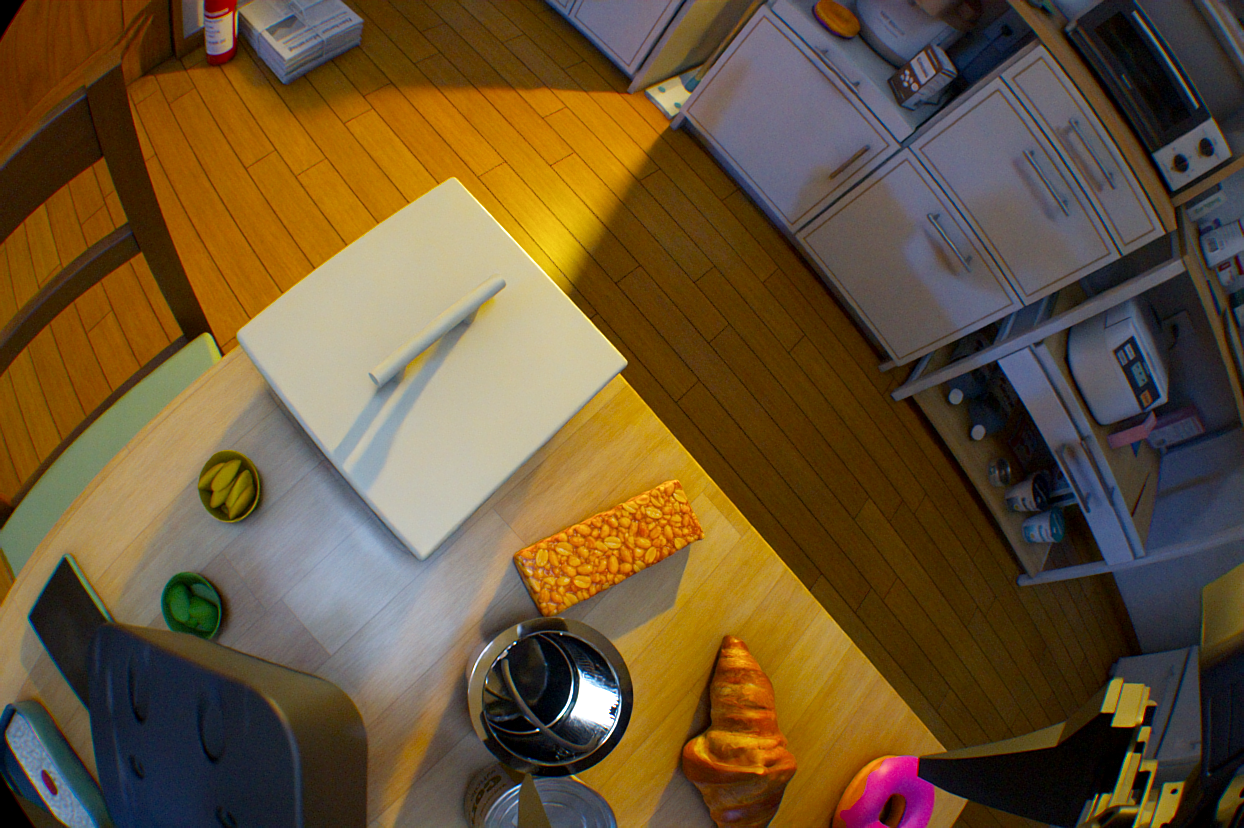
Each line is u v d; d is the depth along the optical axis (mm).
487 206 1225
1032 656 1546
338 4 1117
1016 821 1377
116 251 387
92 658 62
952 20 954
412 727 324
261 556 316
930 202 1136
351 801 74
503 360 327
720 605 424
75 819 153
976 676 1426
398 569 349
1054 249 994
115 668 62
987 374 1485
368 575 340
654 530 405
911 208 1177
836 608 1298
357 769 78
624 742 371
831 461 1395
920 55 997
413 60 1248
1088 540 1774
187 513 301
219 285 962
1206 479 1284
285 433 341
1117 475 1171
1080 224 920
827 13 1026
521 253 348
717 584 428
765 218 1520
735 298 1408
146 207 375
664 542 405
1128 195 807
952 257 1179
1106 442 1175
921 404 1473
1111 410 1097
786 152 1297
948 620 1427
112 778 55
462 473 303
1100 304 970
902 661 1336
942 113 1009
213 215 982
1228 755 61
